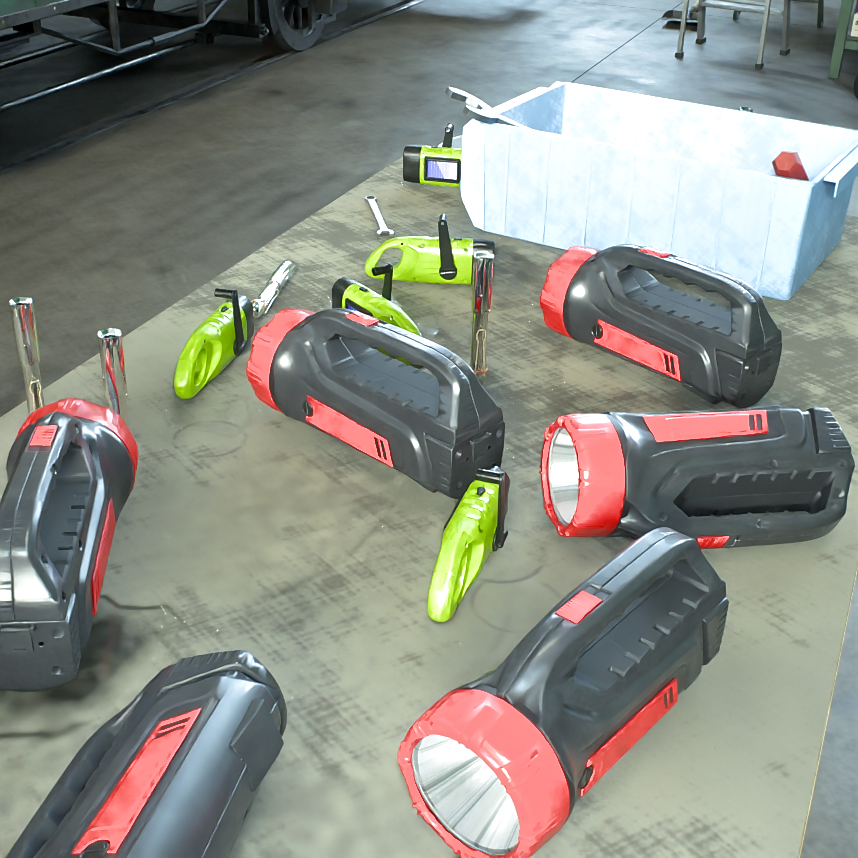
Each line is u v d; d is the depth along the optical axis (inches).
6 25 135.08
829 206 54.90
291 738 29.34
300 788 27.95
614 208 55.67
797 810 27.74
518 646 25.84
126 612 33.38
